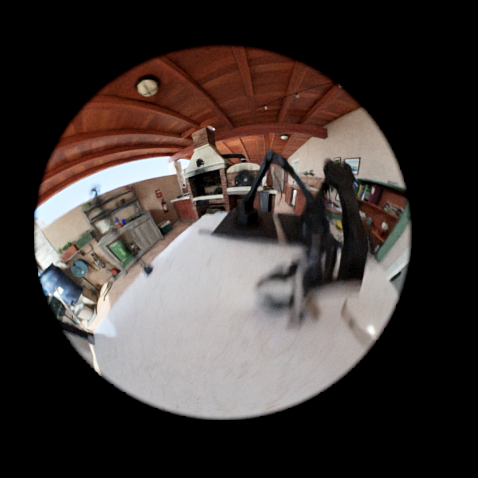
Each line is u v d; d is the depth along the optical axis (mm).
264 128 1160
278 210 2708
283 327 128
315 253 74
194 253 443
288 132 1011
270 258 343
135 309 181
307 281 100
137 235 1484
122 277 1095
